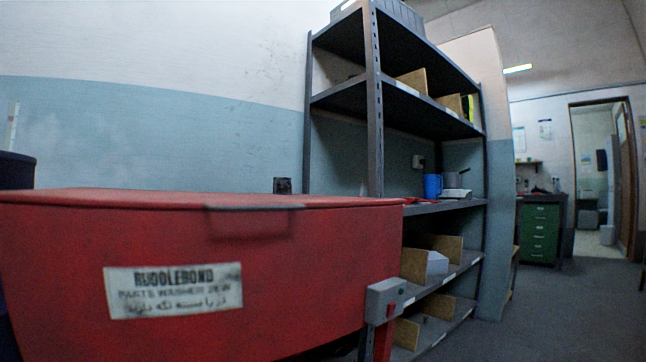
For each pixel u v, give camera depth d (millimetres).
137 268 265
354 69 1291
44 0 434
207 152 843
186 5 777
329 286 449
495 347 998
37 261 181
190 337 296
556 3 2135
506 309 1393
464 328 1275
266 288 375
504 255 1302
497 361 876
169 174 762
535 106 2647
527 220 2272
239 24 914
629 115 1572
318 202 438
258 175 957
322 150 1141
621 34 1461
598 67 1825
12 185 254
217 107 867
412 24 1038
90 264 227
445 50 1706
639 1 963
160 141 745
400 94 971
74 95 557
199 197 419
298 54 1084
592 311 977
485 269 1396
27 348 146
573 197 2196
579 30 1949
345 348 952
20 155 275
